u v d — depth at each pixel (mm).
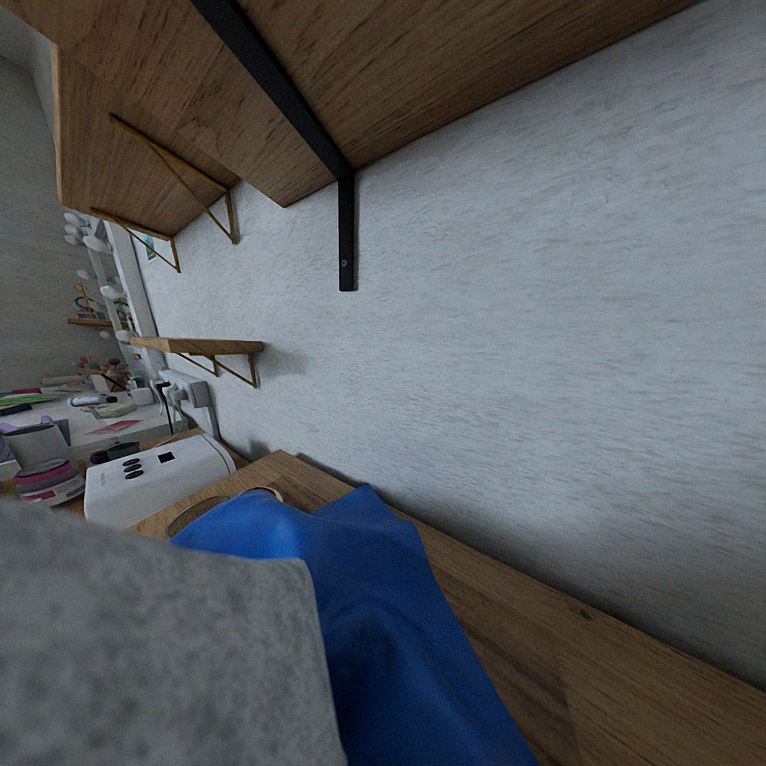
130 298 632
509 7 88
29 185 938
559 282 131
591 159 111
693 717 101
